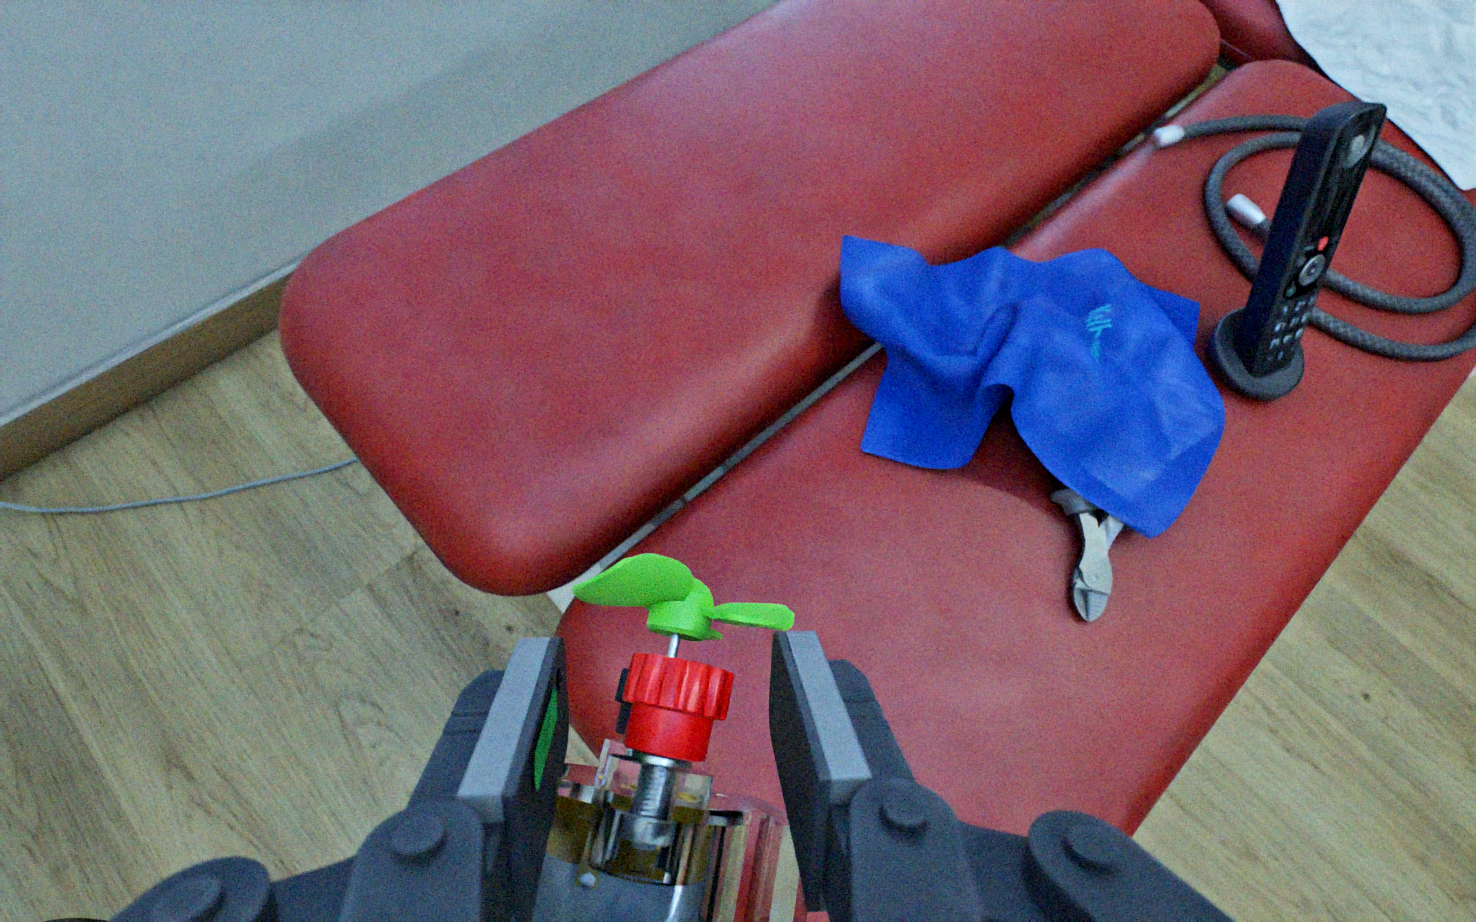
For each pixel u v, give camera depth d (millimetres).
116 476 1090
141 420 1130
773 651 116
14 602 1004
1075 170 639
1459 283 562
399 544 1078
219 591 1030
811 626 420
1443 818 1023
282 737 958
